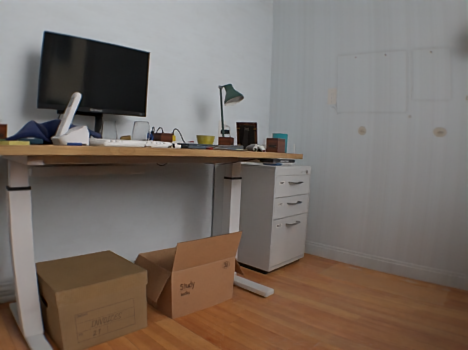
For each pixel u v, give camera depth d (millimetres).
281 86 2563
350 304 1571
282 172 1951
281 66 2553
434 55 1749
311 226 2426
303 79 2422
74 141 953
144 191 1868
